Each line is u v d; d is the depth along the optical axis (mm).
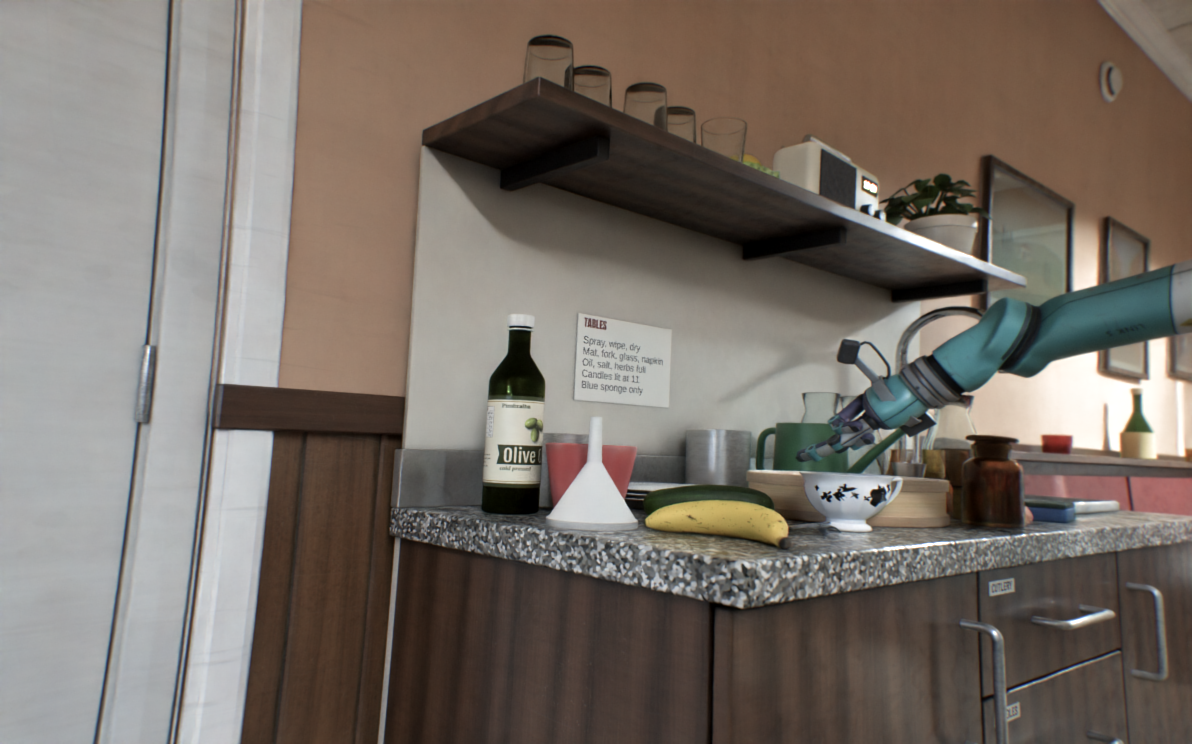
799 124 1705
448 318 1070
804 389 1628
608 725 729
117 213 861
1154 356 3303
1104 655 1207
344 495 996
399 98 1073
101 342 845
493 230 1125
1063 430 2646
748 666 660
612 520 828
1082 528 1134
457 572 914
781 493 1058
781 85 1665
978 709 929
